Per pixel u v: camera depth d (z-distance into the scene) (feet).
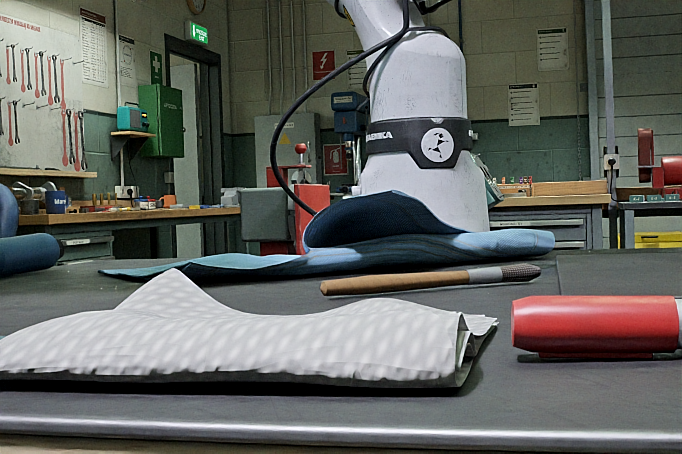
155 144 19.752
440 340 0.809
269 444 0.729
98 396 0.852
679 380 0.827
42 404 0.823
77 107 17.261
